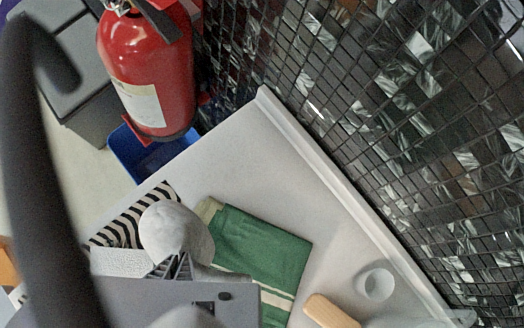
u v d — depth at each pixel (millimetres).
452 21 255
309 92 525
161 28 467
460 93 298
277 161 629
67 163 1450
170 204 424
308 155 621
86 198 1430
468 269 460
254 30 526
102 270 532
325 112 521
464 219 406
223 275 335
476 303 486
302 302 586
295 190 622
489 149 308
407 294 604
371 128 454
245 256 585
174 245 297
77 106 1068
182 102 737
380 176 510
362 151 509
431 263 540
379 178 516
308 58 466
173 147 1501
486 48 243
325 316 552
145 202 594
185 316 72
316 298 556
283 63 527
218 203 598
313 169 632
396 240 580
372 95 409
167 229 343
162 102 684
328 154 602
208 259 414
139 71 560
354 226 619
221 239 586
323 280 597
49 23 1100
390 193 516
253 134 634
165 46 546
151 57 546
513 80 237
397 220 549
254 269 582
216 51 697
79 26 1106
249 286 194
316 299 556
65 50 65
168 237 322
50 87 1056
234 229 590
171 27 469
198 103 914
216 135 628
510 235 342
